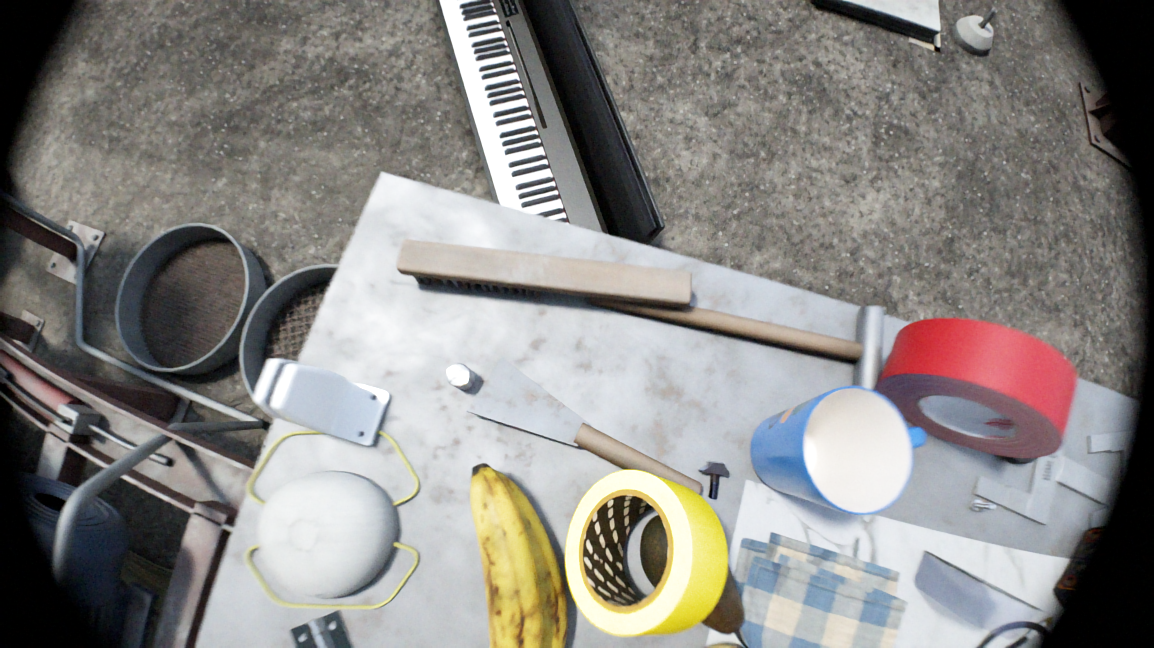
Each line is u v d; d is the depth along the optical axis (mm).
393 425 455
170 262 1339
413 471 442
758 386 464
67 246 1307
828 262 1350
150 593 661
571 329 479
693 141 1452
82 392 755
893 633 399
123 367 1228
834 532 428
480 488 383
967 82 1530
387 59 1536
